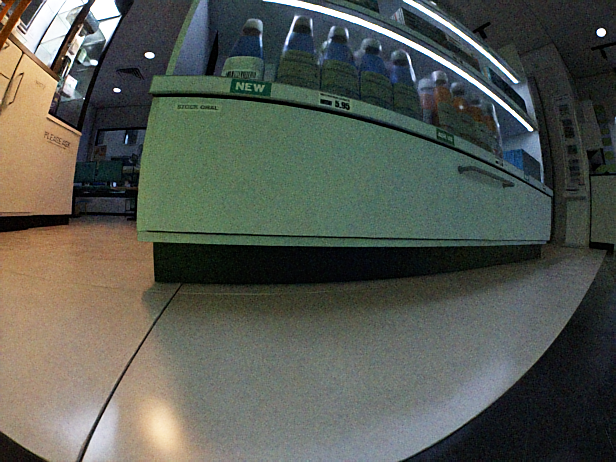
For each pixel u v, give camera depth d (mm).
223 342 189
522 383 103
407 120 399
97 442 51
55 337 115
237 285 369
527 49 1708
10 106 364
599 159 1354
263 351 183
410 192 415
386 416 107
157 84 268
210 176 312
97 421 65
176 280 344
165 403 100
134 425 74
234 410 109
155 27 2122
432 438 82
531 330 178
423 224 430
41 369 73
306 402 123
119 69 2873
